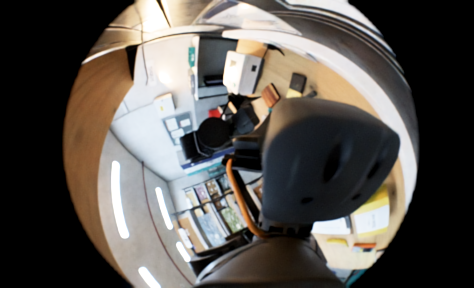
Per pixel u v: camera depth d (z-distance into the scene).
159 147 2.008
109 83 0.110
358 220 0.126
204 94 1.679
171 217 2.327
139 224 0.855
